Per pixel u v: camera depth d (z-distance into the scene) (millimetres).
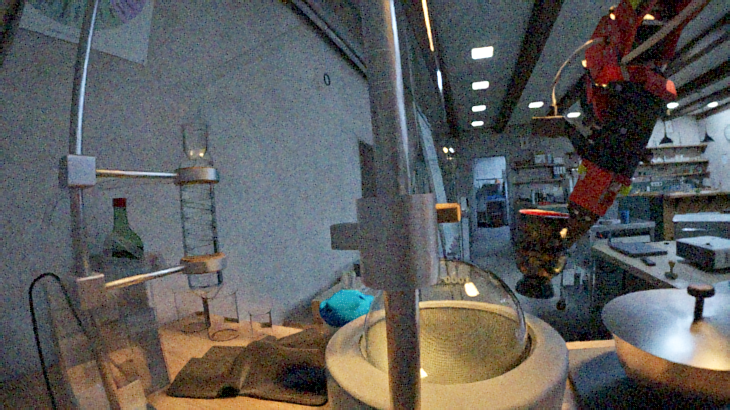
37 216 399
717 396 139
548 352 171
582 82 3384
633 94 226
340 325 346
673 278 840
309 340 495
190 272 293
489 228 9049
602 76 276
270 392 367
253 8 1013
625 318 262
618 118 246
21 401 256
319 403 341
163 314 643
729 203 3052
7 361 307
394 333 93
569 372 323
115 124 556
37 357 359
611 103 258
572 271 3482
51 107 420
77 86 188
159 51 654
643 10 167
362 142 2083
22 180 374
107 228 535
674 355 173
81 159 190
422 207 86
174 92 708
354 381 174
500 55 2935
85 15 186
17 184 365
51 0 379
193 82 768
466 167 6812
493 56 2968
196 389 365
